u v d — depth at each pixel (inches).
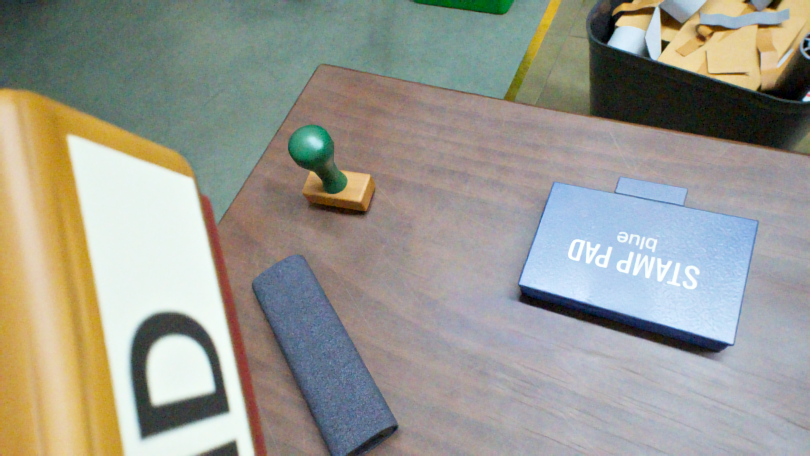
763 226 11.91
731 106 33.80
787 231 11.76
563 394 11.37
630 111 39.84
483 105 15.20
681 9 35.68
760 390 10.60
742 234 11.29
